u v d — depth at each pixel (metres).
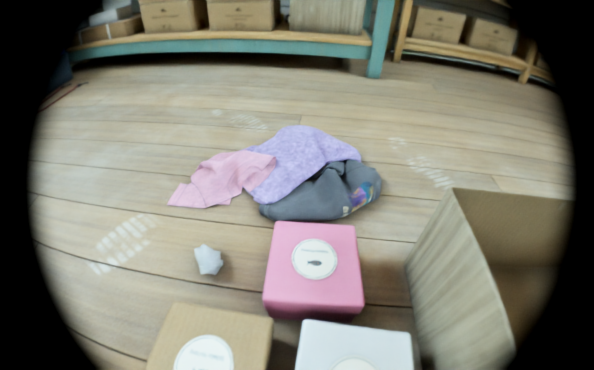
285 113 0.794
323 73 1.142
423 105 0.897
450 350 0.222
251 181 0.506
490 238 0.328
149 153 0.599
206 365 0.215
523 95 1.148
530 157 0.659
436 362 0.242
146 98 0.875
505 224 0.306
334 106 0.848
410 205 0.489
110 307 0.309
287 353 0.286
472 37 1.280
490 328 0.173
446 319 0.241
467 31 1.325
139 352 0.270
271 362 0.277
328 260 0.311
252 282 0.356
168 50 1.127
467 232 0.228
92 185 0.500
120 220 0.431
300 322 0.315
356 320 0.319
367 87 1.015
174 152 0.604
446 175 0.570
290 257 0.314
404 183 0.541
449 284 0.247
